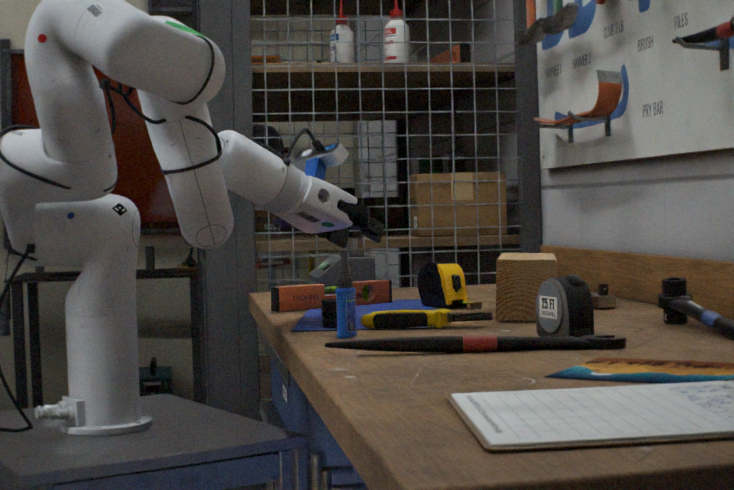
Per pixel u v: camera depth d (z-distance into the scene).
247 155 1.566
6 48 4.738
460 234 2.527
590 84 2.093
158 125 1.475
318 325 1.638
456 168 3.141
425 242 2.477
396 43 2.496
